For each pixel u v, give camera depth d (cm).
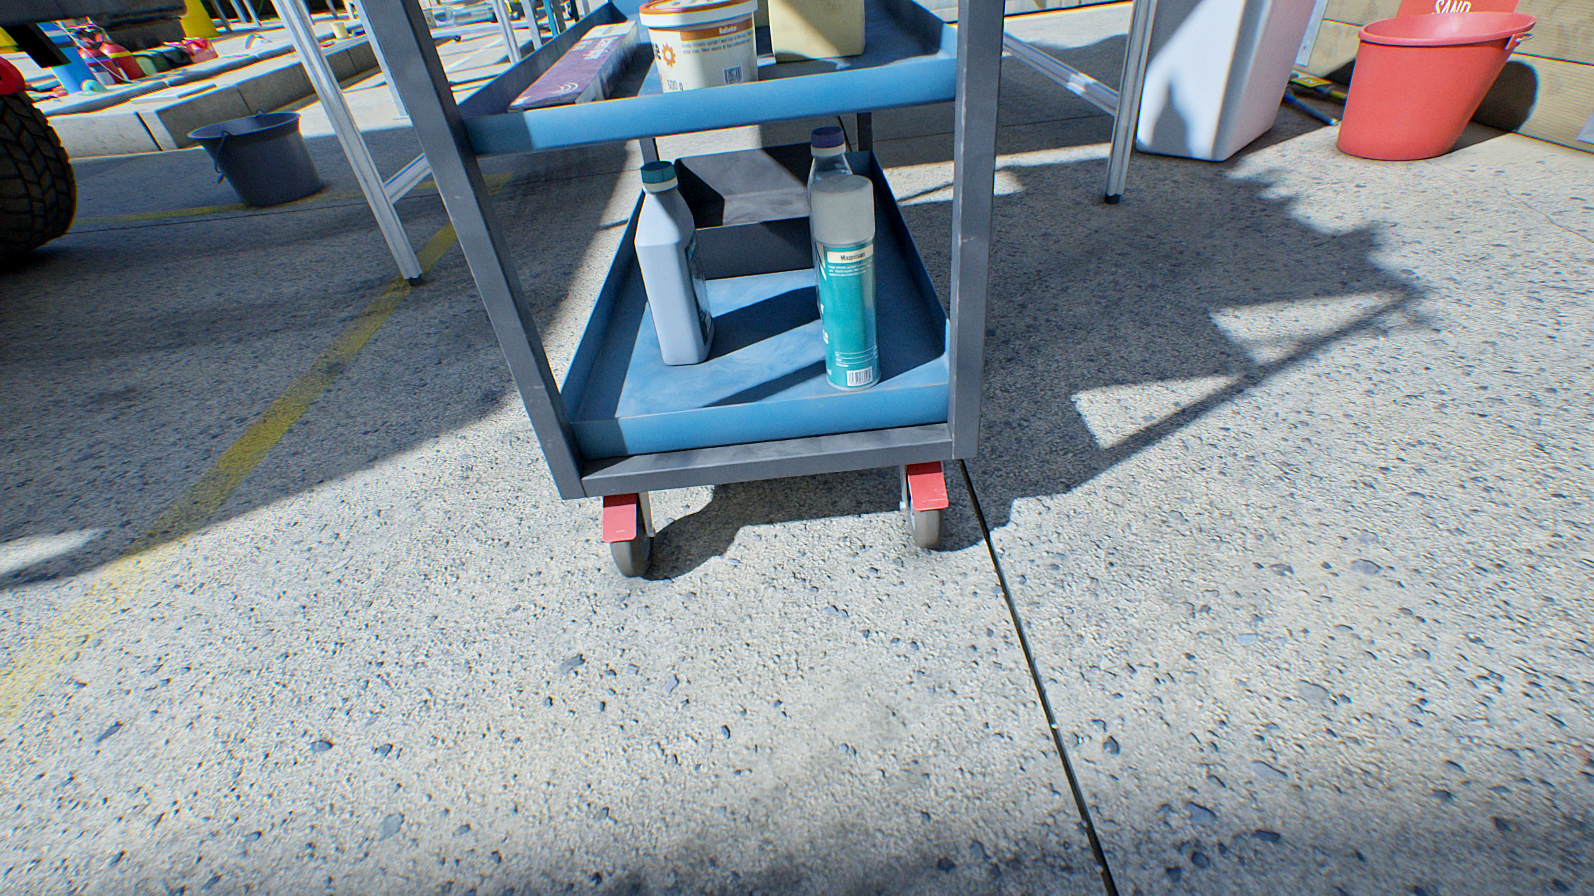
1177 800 61.4
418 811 67.6
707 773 67.6
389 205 160.8
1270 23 161.6
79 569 100.8
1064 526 87.7
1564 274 121.4
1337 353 110.4
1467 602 74.0
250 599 92.4
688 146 243.4
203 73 404.2
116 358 154.9
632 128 59.6
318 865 64.7
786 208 135.8
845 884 58.8
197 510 108.7
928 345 91.9
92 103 340.9
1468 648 70.0
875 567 85.7
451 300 161.5
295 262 192.5
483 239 61.9
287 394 134.7
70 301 184.7
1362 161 170.4
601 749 70.6
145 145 323.5
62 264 209.1
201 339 158.6
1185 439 98.1
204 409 133.4
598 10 118.6
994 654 74.6
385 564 94.9
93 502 113.2
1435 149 165.3
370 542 98.7
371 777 70.8
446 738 73.4
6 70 150.2
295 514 105.4
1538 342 107.4
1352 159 172.1
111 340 162.8
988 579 82.5
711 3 63.9
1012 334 124.6
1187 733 65.9
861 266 76.3
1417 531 81.7
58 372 152.0
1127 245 147.9
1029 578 82.0
